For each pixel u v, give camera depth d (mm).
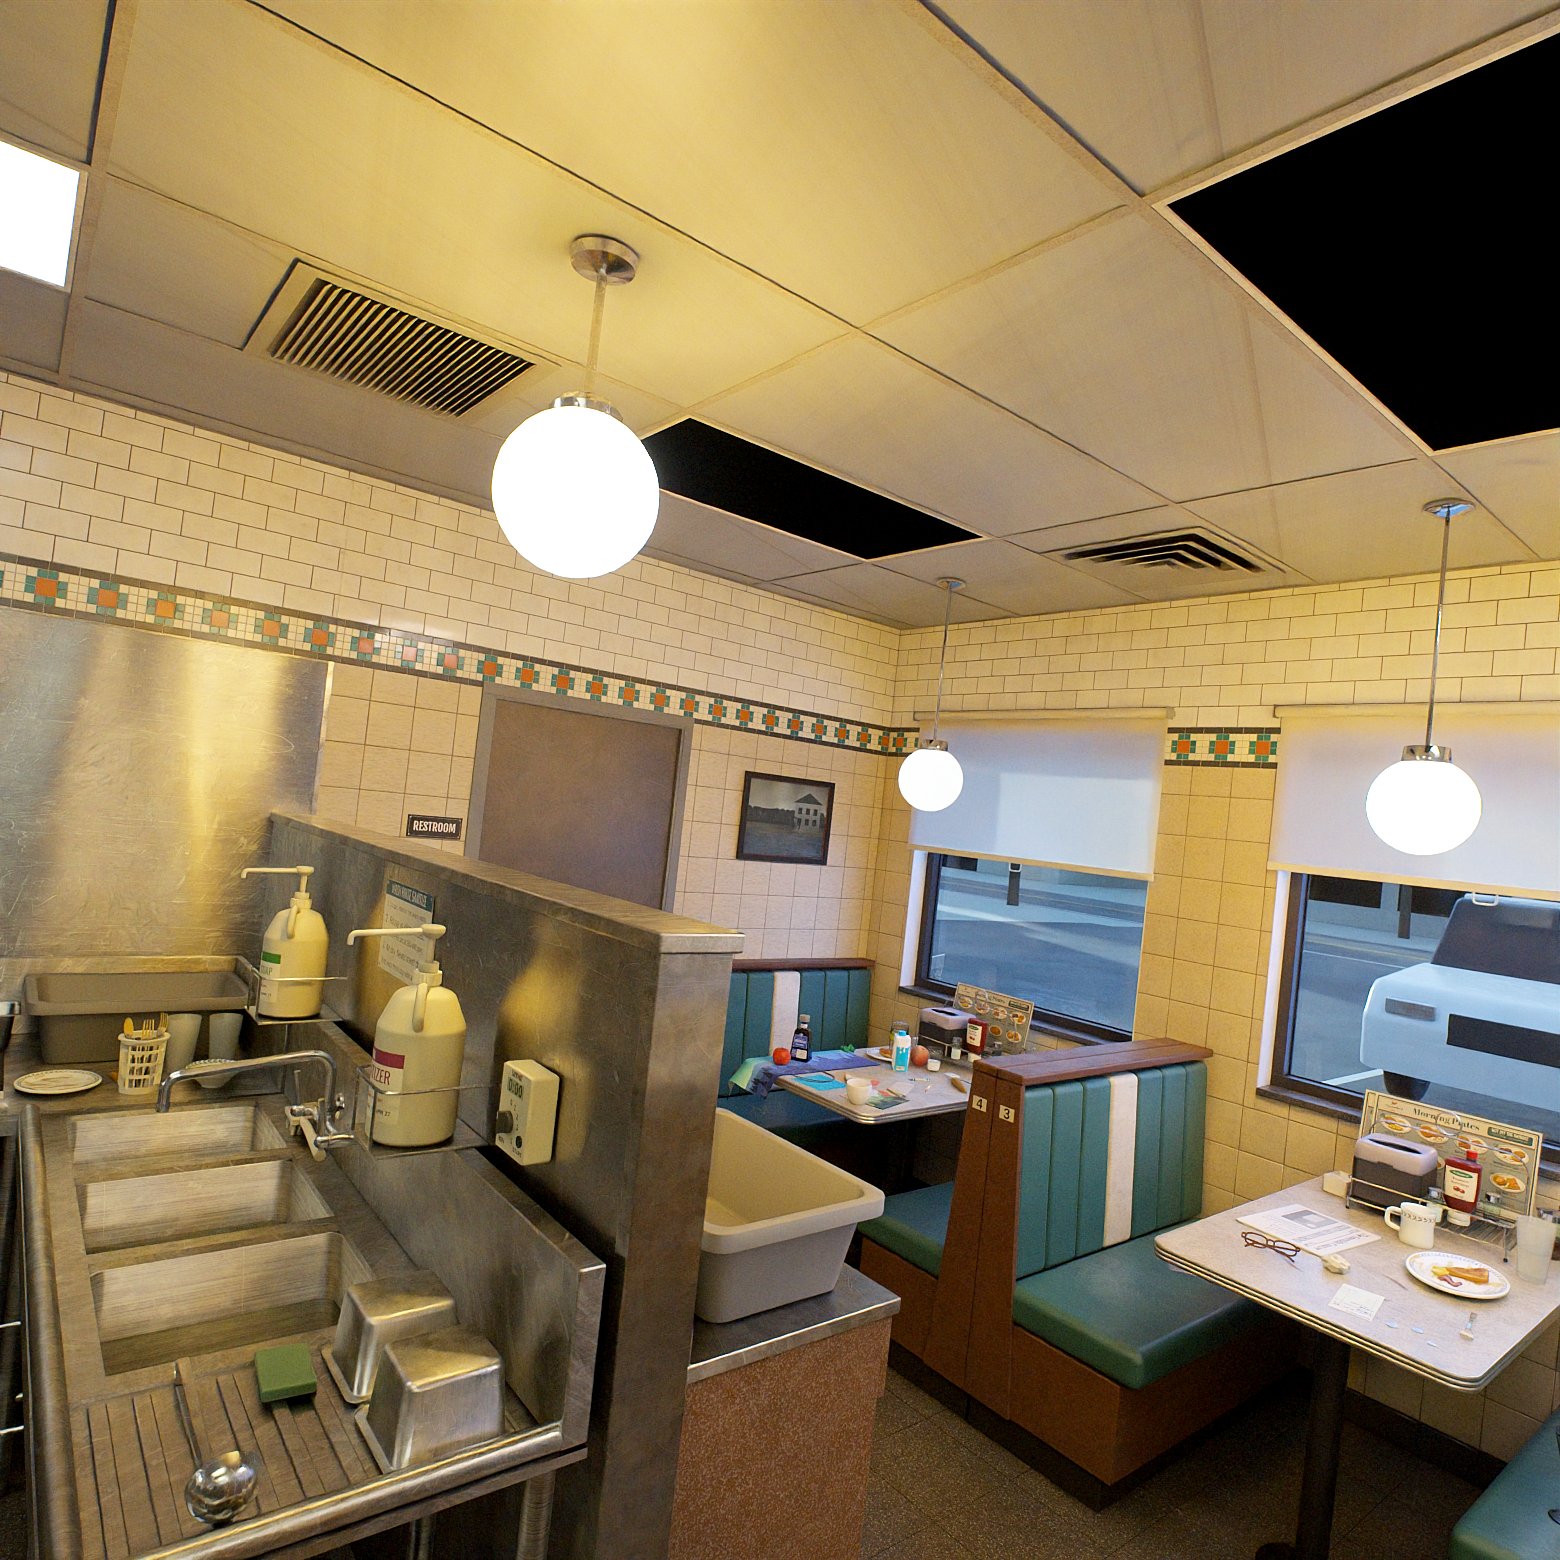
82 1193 1896
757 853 4443
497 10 1250
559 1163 1472
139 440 2903
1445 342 1781
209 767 3064
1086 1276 2857
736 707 4339
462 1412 1244
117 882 2926
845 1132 4144
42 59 1425
